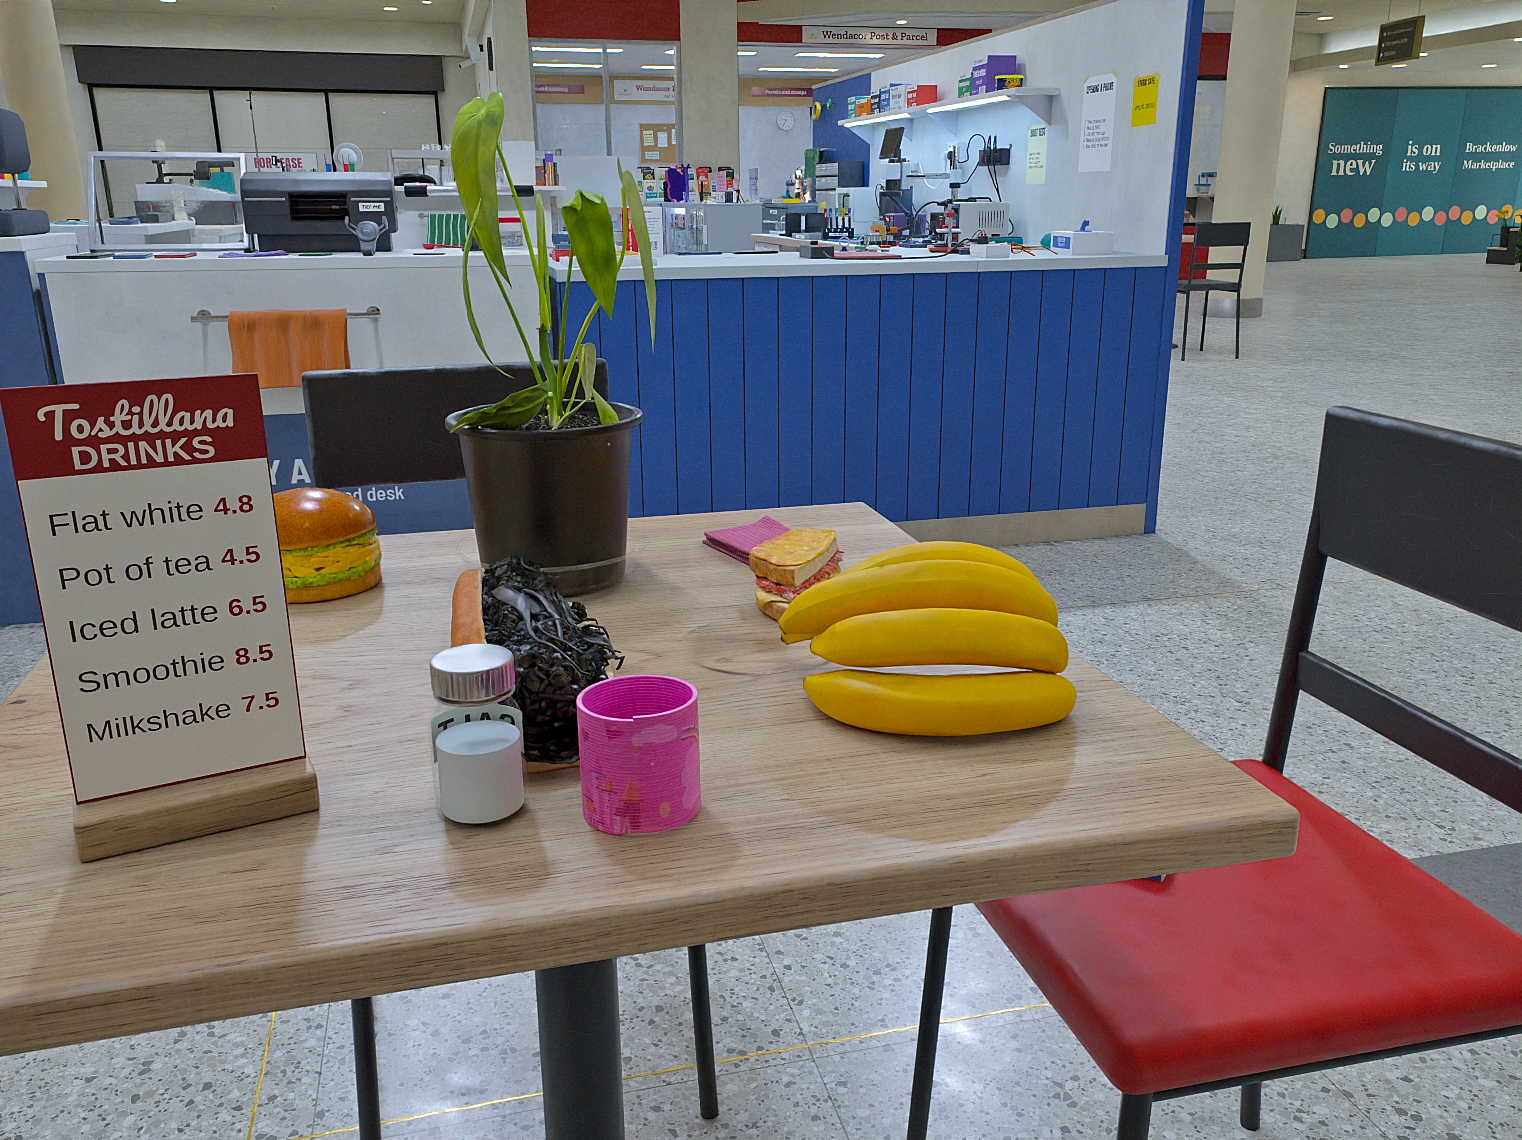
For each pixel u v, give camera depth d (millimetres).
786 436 3560
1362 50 16848
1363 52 16833
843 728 739
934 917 1244
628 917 559
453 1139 1441
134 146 17462
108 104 17248
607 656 751
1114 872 620
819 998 1682
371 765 697
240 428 600
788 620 782
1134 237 3859
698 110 13011
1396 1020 914
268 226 3271
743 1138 1437
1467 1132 1446
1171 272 3710
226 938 537
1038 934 999
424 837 618
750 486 3575
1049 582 3463
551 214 7759
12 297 2983
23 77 10532
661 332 3387
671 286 3359
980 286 3578
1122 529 3920
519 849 606
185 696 619
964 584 744
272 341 3075
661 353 3403
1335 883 1068
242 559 615
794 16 12528
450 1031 1624
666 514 3536
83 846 596
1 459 3075
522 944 549
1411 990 928
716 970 1744
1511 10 15017
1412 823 2139
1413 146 18956
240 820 628
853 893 585
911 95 5197
